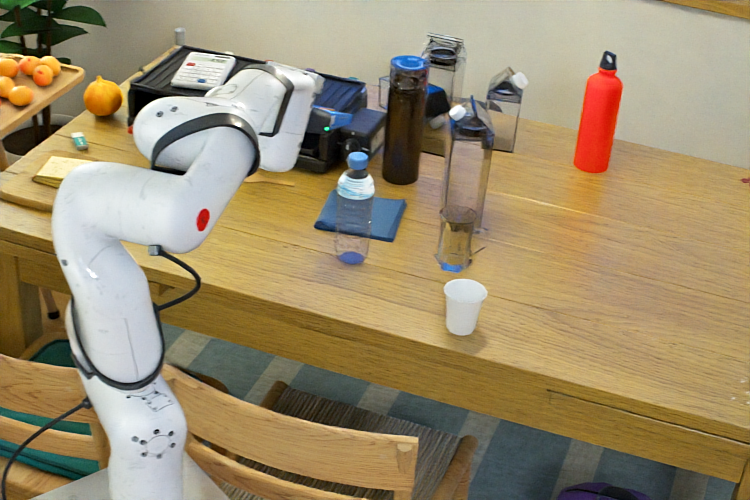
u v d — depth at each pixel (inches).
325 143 93.45
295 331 83.16
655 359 77.32
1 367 70.68
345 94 98.12
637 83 121.90
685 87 120.18
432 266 85.15
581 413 75.85
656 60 119.91
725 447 73.11
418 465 85.13
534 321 80.19
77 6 131.52
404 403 118.00
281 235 87.48
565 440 114.55
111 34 142.61
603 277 85.20
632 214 93.02
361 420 88.69
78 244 51.82
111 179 51.85
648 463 112.27
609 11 119.17
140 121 54.64
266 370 121.14
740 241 90.56
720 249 89.39
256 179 93.88
